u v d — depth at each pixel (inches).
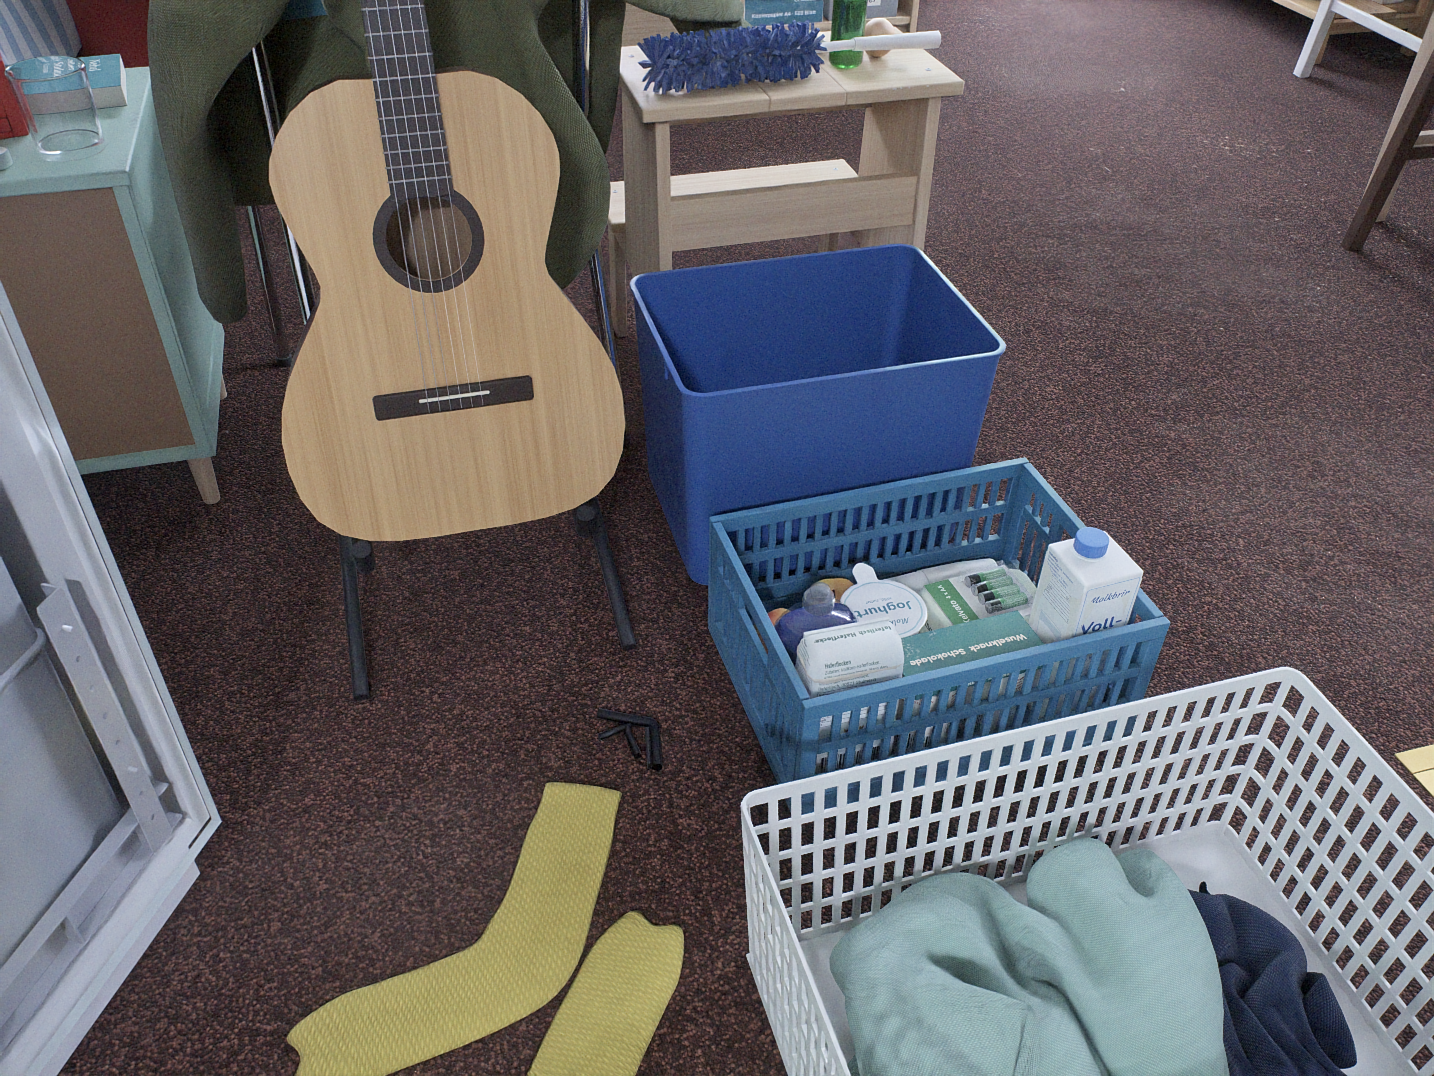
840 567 56.67
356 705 52.92
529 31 51.29
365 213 46.73
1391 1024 40.73
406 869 46.39
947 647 48.82
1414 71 86.54
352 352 48.75
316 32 51.30
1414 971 39.45
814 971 43.11
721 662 55.27
